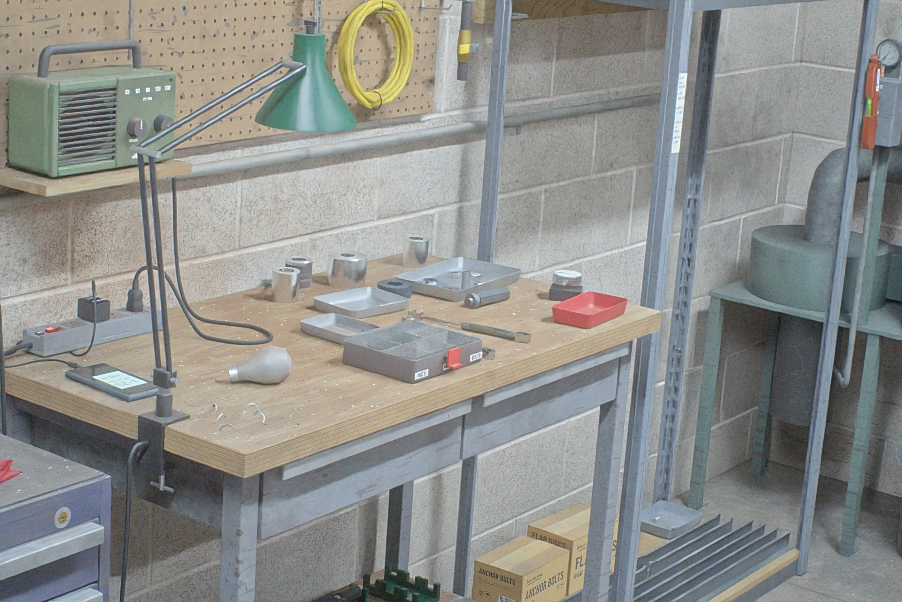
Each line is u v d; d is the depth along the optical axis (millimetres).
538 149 4090
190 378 2829
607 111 4297
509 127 3978
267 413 2693
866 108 4369
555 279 3438
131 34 2934
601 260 4421
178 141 2507
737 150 4885
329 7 3368
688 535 4510
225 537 2624
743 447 5315
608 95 4285
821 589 4460
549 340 3177
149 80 2860
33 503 2412
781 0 3809
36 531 2428
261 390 2796
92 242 3041
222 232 3297
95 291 2972
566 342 3172
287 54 3302
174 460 2661
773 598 4387
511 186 4032
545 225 4180
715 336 4802
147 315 3043
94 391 2736
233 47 3188
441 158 3797
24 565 2387
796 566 4528
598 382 3356
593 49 4189
